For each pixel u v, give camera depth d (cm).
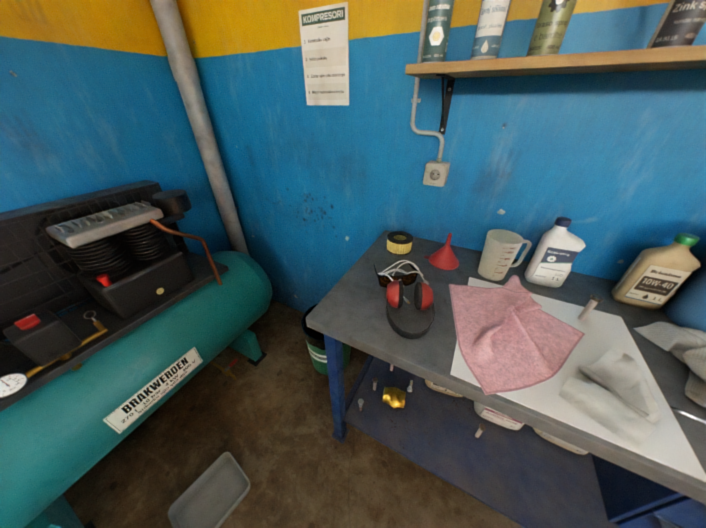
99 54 98.1
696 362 54.3
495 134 80.9
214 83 123.8
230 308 124.8
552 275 80.1
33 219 83.3
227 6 101.5
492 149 83.3
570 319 70.1
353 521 97.1
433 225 106.7
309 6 87.7
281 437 121.4
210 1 103.8
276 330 177.8
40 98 88.3
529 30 66.4
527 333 62.9
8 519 69.9
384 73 87.1
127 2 101.3
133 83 109.2
